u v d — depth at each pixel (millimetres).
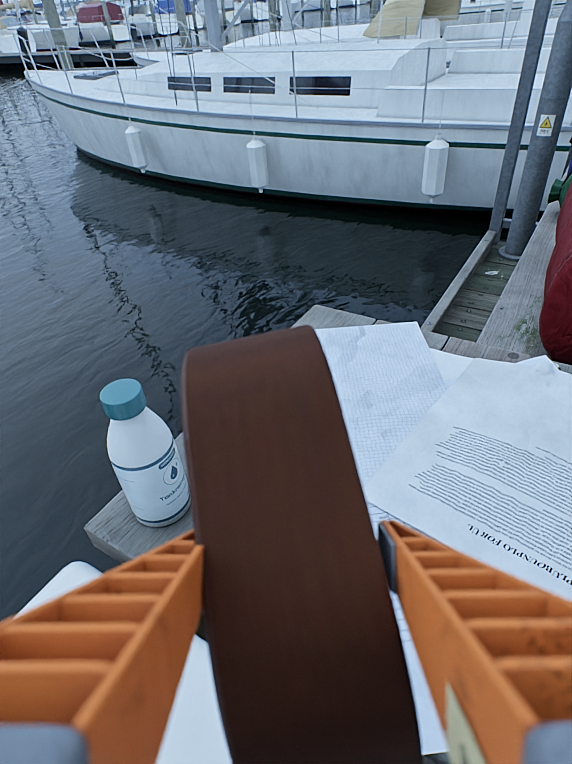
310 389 130
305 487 119
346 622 107
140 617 85
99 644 74
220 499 119
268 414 128
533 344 902
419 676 351
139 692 68
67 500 2606
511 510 448
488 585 94
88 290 4533
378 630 106
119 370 3502
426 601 88
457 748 71
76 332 3957
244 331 3789
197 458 124
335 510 117
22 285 4718
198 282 4501
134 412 391
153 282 4567
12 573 2288
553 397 541
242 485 121
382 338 688
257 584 111
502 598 83
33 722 63
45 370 3568
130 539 460
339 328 717
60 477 2738
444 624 77
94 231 5722
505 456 487
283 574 112
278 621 108
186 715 343
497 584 94
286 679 105
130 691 64
